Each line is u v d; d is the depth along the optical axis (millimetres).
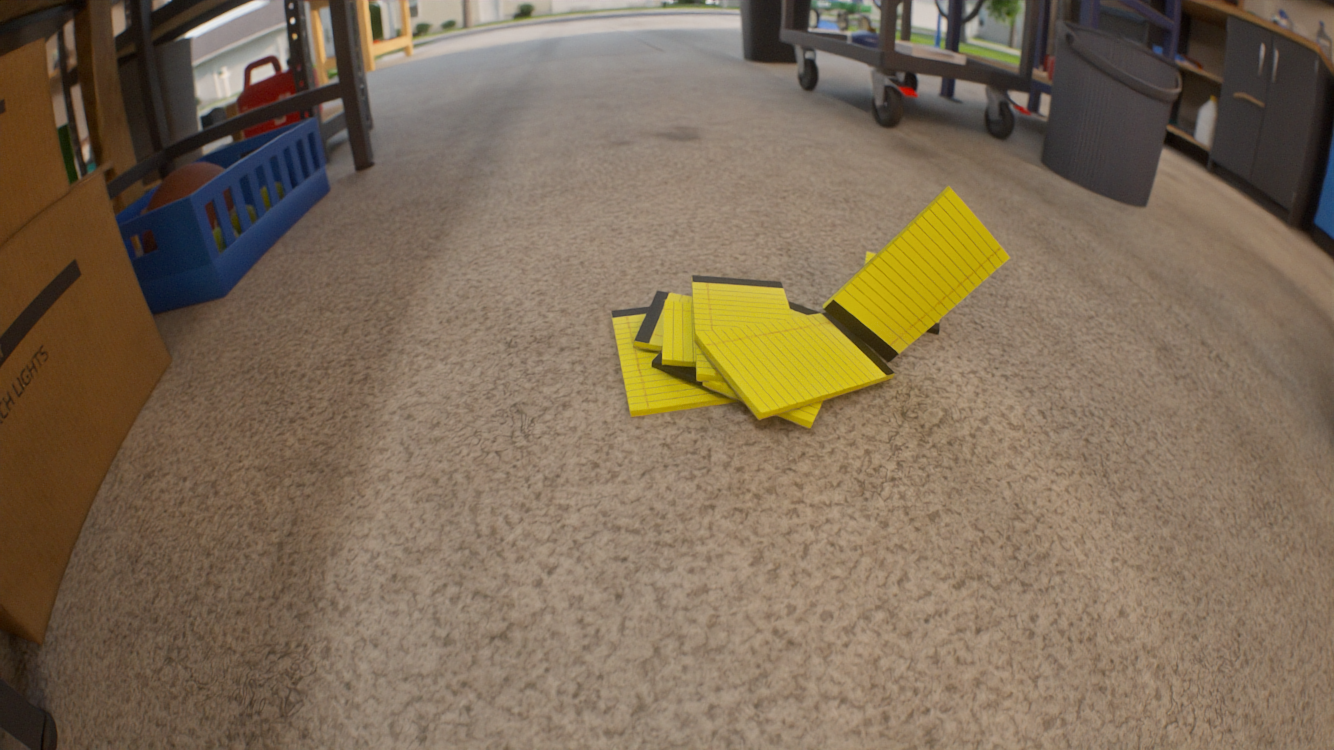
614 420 374
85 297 288
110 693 156
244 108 975
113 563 234
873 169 826
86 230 283
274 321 495
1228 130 1367
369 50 3805
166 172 800
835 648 239
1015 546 275
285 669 213
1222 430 326
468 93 1641
